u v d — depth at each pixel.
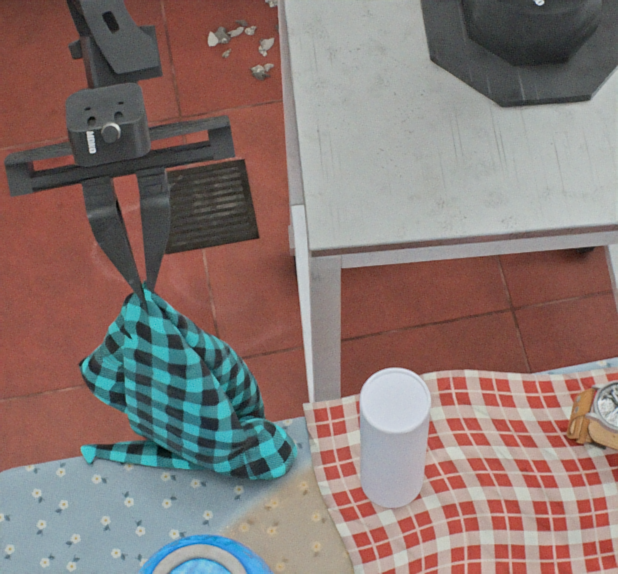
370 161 1.269
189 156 0.917
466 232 1.233
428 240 1.232
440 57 1.312
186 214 2.237
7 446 2.054
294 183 1.955
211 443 1.046
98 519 1.103
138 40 0.892
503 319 2.142
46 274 2.190
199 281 2.180
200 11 2.432
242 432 1.042
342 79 1.313
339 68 1.319
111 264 2.197
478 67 1.306
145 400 1.035
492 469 1.118
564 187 1.254
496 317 2.144
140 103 0.827
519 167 1.264
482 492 1.109
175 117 2.327
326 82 1.311
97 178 0.912
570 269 2.181
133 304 0.965
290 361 2.114
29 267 2.196
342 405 1.145
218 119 0.930
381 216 1.242
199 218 2.233
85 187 0.913
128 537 1.096
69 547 1.092
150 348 0.980
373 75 1.314
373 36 1.336
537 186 1.254
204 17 2.425
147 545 1.092
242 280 2.180
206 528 1.099
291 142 1.866
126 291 2.174
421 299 2.160
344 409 1.143
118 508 1.107
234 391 1.096
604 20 1.332
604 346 2.117
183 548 0.961
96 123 0.815
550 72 1.303
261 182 2.264
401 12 1.350
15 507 1.108
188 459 1.085
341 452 1.126
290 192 1.974
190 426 1.035
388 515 1.101
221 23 2.418
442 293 2.164
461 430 1.134
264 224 2.227
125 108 0.825
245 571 0.953
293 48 1.331
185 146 0.940
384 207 1.246
